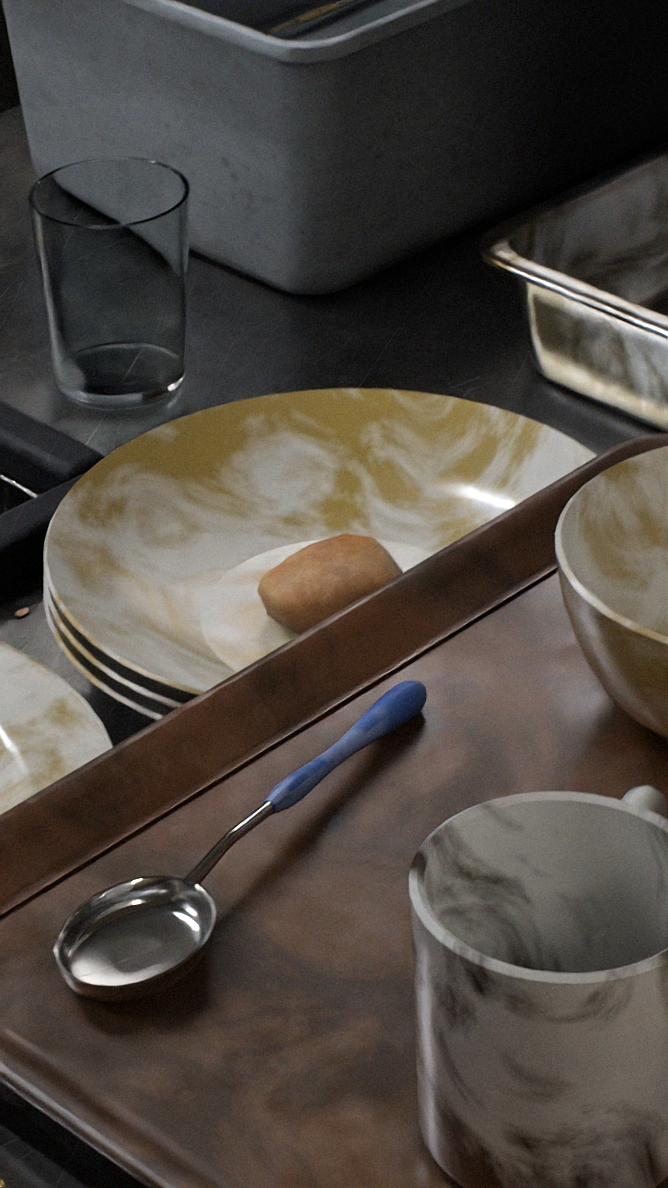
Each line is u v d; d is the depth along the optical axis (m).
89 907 0.900
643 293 1.384
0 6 2.170
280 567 1.139
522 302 1.318
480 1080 0.770
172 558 1.170
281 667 0.993
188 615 1.147
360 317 1.397
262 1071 0.850
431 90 1.381
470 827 0.797
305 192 1.369
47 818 0.935
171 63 1.393
